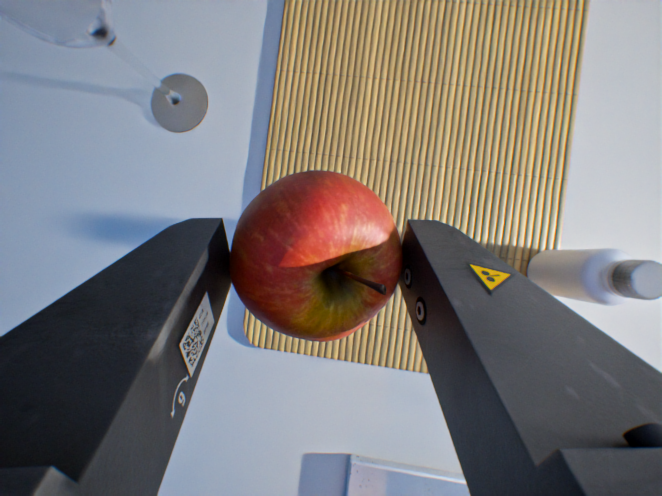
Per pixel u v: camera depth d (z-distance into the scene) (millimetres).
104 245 288
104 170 289
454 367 65
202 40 283
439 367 73
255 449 275
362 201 85
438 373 73
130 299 65
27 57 296
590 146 257
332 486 269
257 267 81
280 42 274
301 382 272
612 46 257
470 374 58
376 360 264
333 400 270
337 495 269
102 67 290
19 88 297
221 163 281
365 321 96
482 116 260
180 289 67
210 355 279
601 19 258
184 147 283
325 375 271
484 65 260
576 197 257
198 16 284
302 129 271
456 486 250
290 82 273
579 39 255
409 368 261
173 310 63
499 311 65
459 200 260
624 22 256
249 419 275
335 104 269
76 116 292
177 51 285
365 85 268
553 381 52
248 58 280
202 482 278
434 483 252
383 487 255
